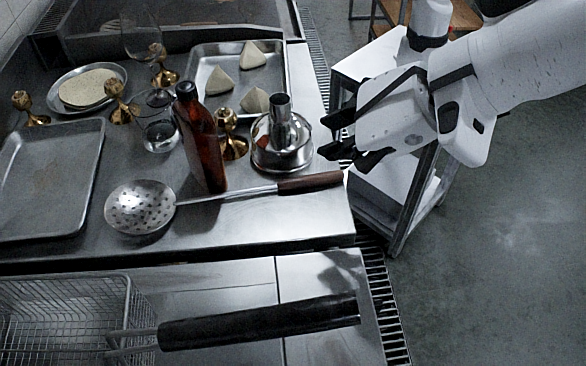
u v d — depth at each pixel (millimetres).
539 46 296
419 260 1555
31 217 670
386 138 430
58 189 713
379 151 450
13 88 835
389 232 1483
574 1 276
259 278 595
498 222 1660
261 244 638
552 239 1591
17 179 731
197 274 600
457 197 1755
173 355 508
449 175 1547
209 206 684
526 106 2179
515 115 2125
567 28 278
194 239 641
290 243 645
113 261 634
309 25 2793
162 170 740
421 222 1673
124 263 642
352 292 253
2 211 679
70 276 400
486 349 1306
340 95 1225
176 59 986
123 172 739
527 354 1281
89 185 674
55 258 617
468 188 1788
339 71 1158
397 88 433
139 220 655
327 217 666
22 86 873
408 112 410
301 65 954
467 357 1293
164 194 693
